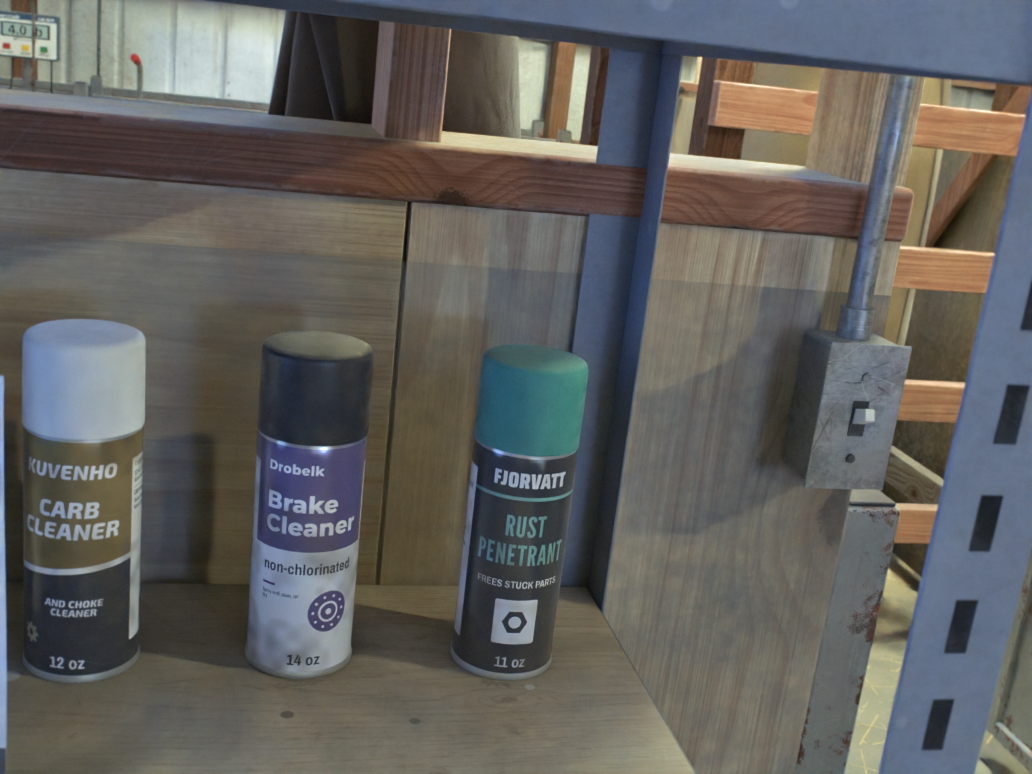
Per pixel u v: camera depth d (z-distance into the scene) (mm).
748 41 331
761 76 2791
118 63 5457
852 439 841
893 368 831
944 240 3366
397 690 711
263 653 712
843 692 1005
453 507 848
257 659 716
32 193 728
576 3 318
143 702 669
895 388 836
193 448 796
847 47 337
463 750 658
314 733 658
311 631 704
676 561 898
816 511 911
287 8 719
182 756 625
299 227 767
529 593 722
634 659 917
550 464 700
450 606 824
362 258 782
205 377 784
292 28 940
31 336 635
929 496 3190
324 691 701
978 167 3152
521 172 778
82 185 733
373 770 631
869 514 957
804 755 1016
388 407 816
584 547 872
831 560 927
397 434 823
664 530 889
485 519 714
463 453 837
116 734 637
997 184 3140
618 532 881
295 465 673
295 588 694
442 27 741
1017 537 397
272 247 768
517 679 737
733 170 830
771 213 823
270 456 679
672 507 884
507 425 693
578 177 787
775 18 331
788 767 978
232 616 776
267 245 767
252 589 712
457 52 885
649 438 864
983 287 2655
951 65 345
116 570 674
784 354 866
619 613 902
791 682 954
